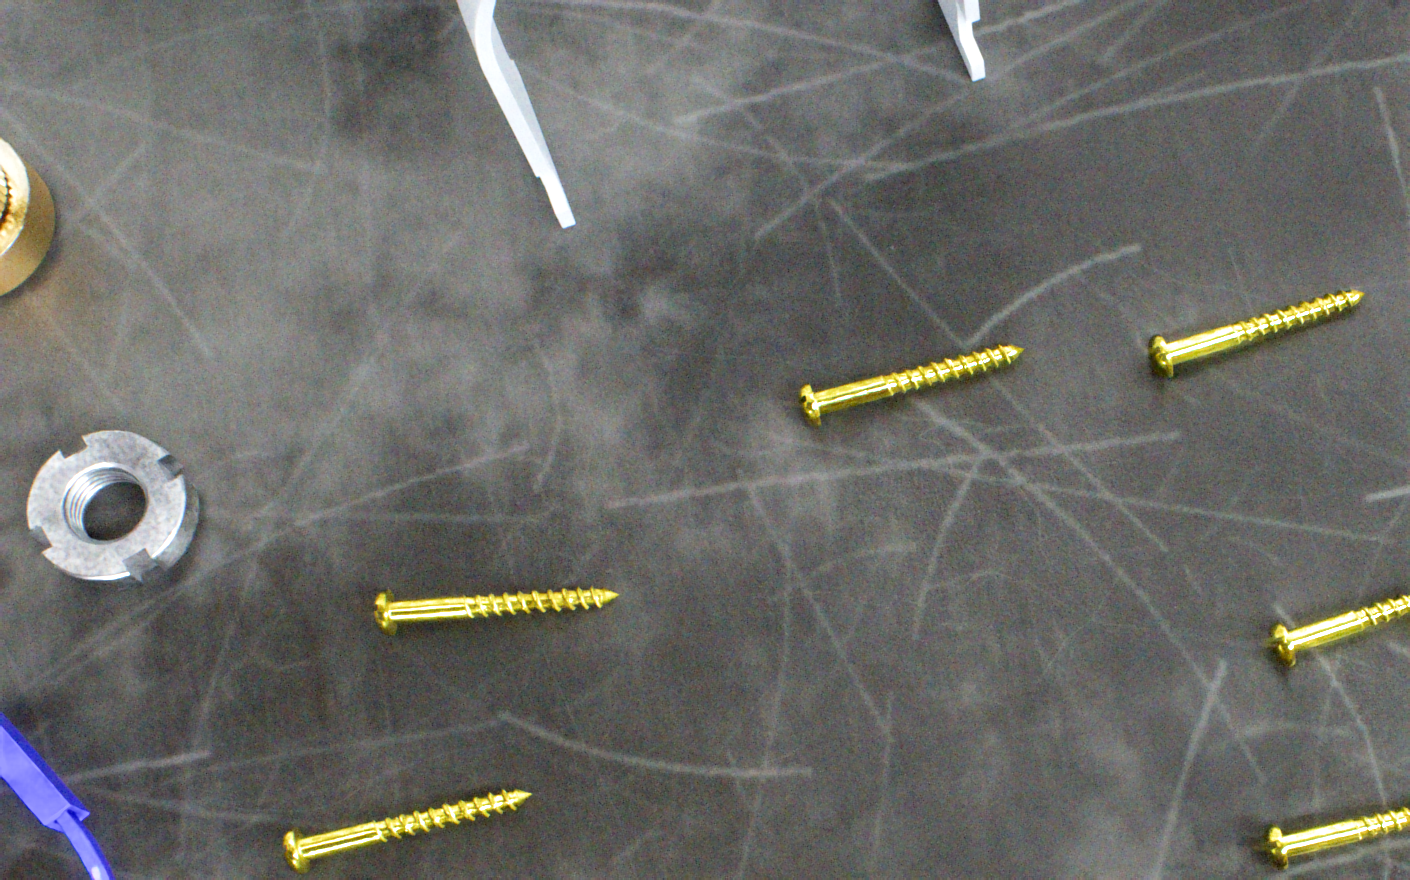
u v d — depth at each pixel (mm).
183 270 404
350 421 397
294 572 390
